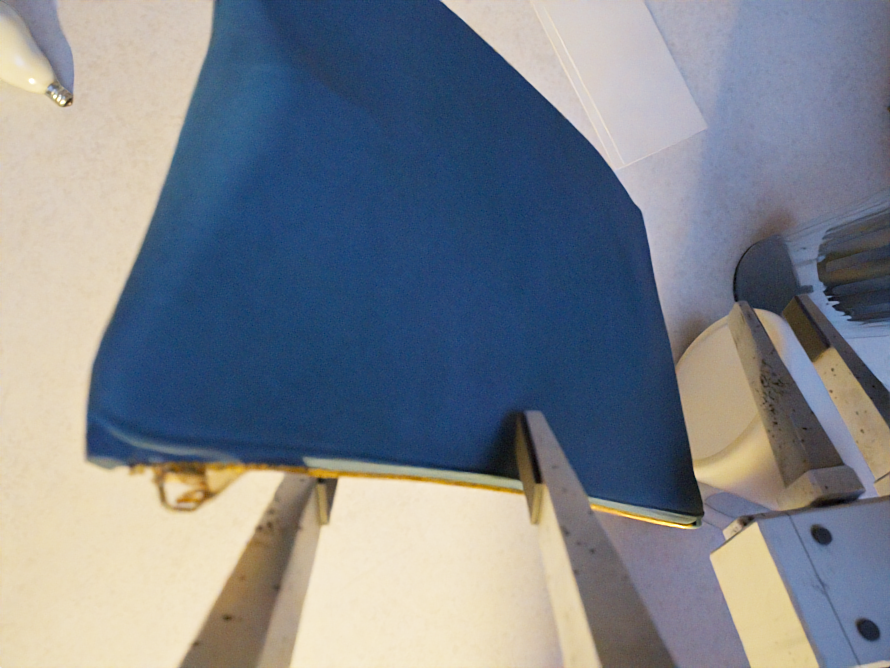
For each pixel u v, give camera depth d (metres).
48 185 0.368
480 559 0.385
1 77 0.350
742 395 0.330
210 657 0.092
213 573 0.361
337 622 0.368
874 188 0.453
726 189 0.434
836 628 0.180
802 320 0.279
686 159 0.432
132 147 0.377
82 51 0.378
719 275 0.427
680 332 0.419
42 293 0.362
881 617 0.181
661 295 0.419
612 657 0.094
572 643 0.109
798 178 0.444
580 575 0.110
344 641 0.368
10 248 0.361
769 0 0.455
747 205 0.436
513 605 0.385
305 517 0.126
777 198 0.440
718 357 0.368
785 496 0.236
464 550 0.384
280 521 0.122
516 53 0.421
